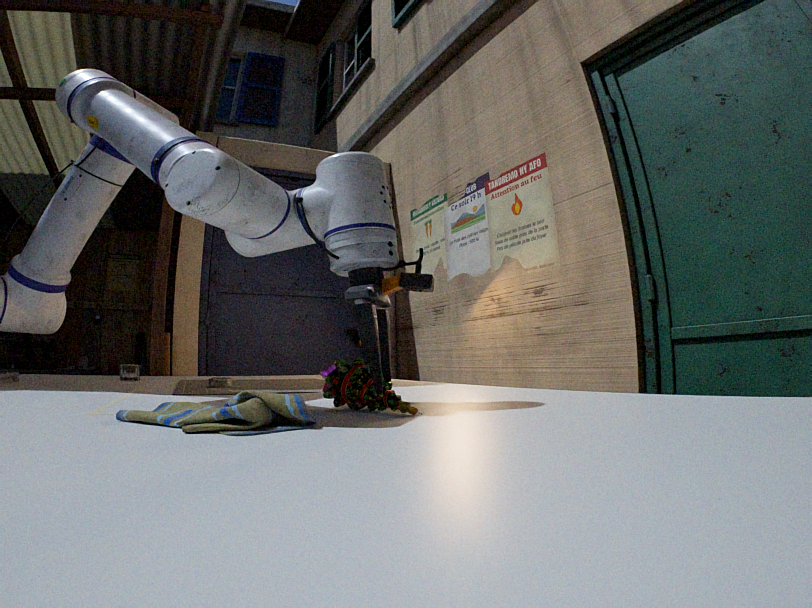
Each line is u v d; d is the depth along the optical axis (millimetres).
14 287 801
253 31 4286
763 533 111
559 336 1375
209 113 2112
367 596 105
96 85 598
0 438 273
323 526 163
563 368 1350
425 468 260
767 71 749
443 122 2047
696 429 311
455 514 175
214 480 225
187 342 1918
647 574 103
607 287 1209
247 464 267
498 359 1646
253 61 4247
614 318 1183
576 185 1311
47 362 2794
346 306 2368
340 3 3896
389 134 2620
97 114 573
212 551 132
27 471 200
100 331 3272
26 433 306
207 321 1997
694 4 852
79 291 3225
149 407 558
